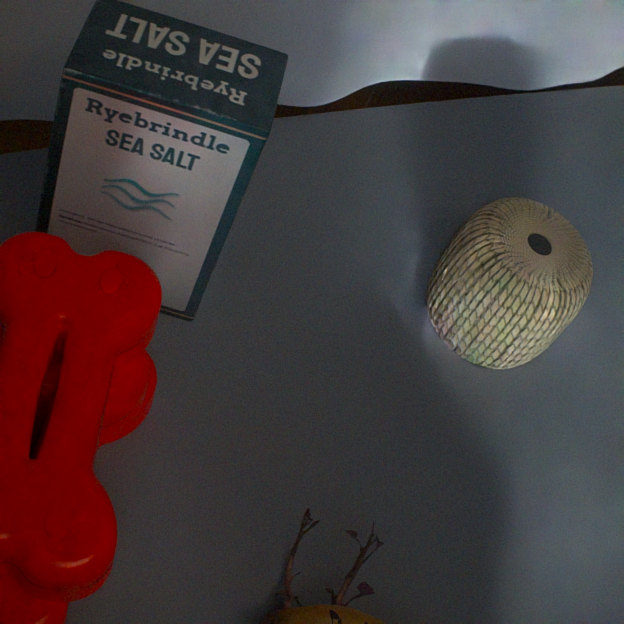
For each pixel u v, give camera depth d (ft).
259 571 1.468
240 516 1.508
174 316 1.661
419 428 1.692
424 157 2.062
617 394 1.869
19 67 1.687
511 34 2.137
